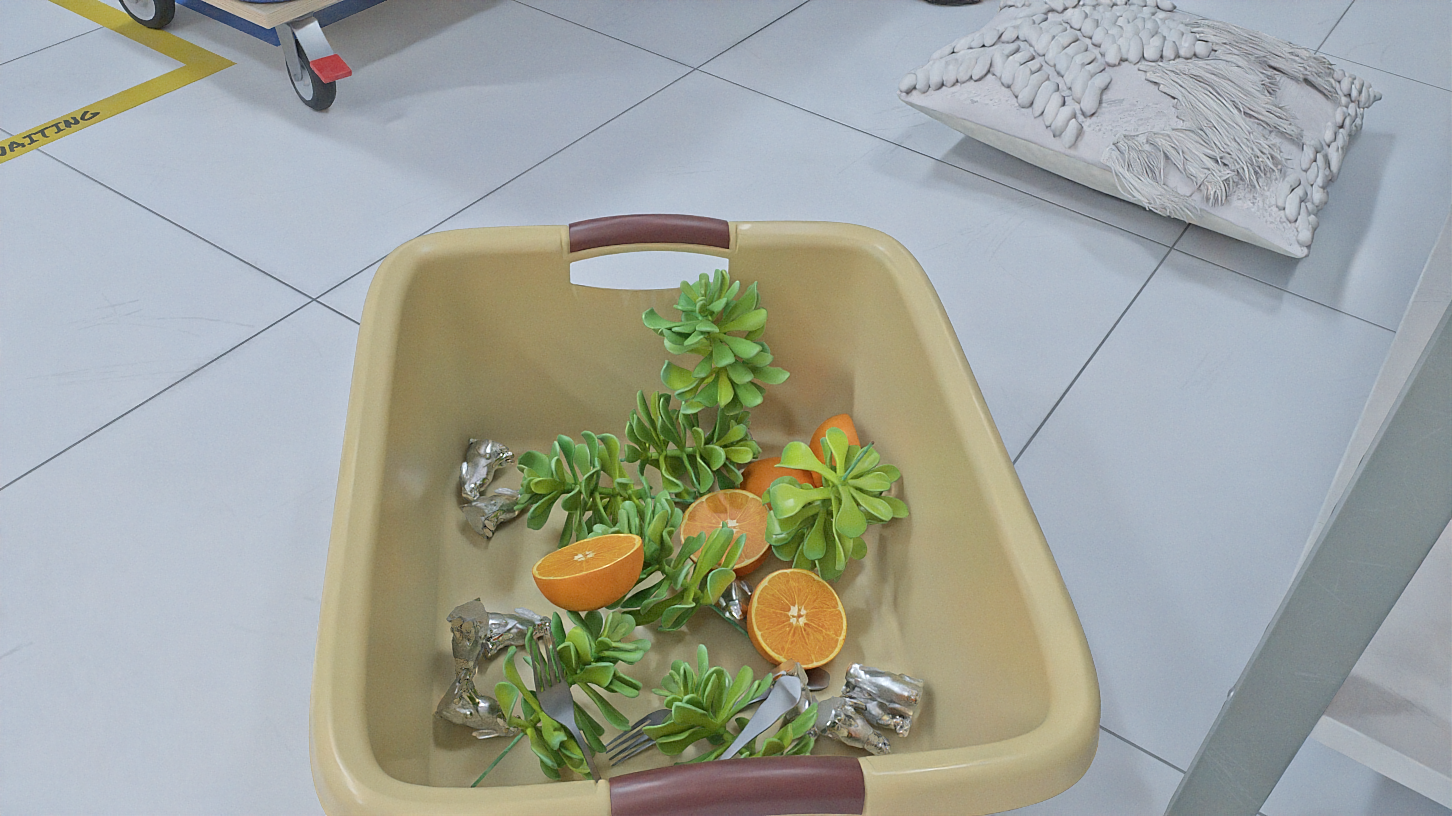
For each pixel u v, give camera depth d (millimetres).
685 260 1231
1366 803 816
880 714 818
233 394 1041
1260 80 1319
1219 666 893
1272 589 952
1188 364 1157
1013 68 1311
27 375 1042
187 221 1225
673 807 562
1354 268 1299
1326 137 1314
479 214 1268
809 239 929
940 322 853
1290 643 619
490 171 1332
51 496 942
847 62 1584
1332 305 1246
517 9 1638
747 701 749
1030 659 672
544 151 1370
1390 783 829
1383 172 1459
